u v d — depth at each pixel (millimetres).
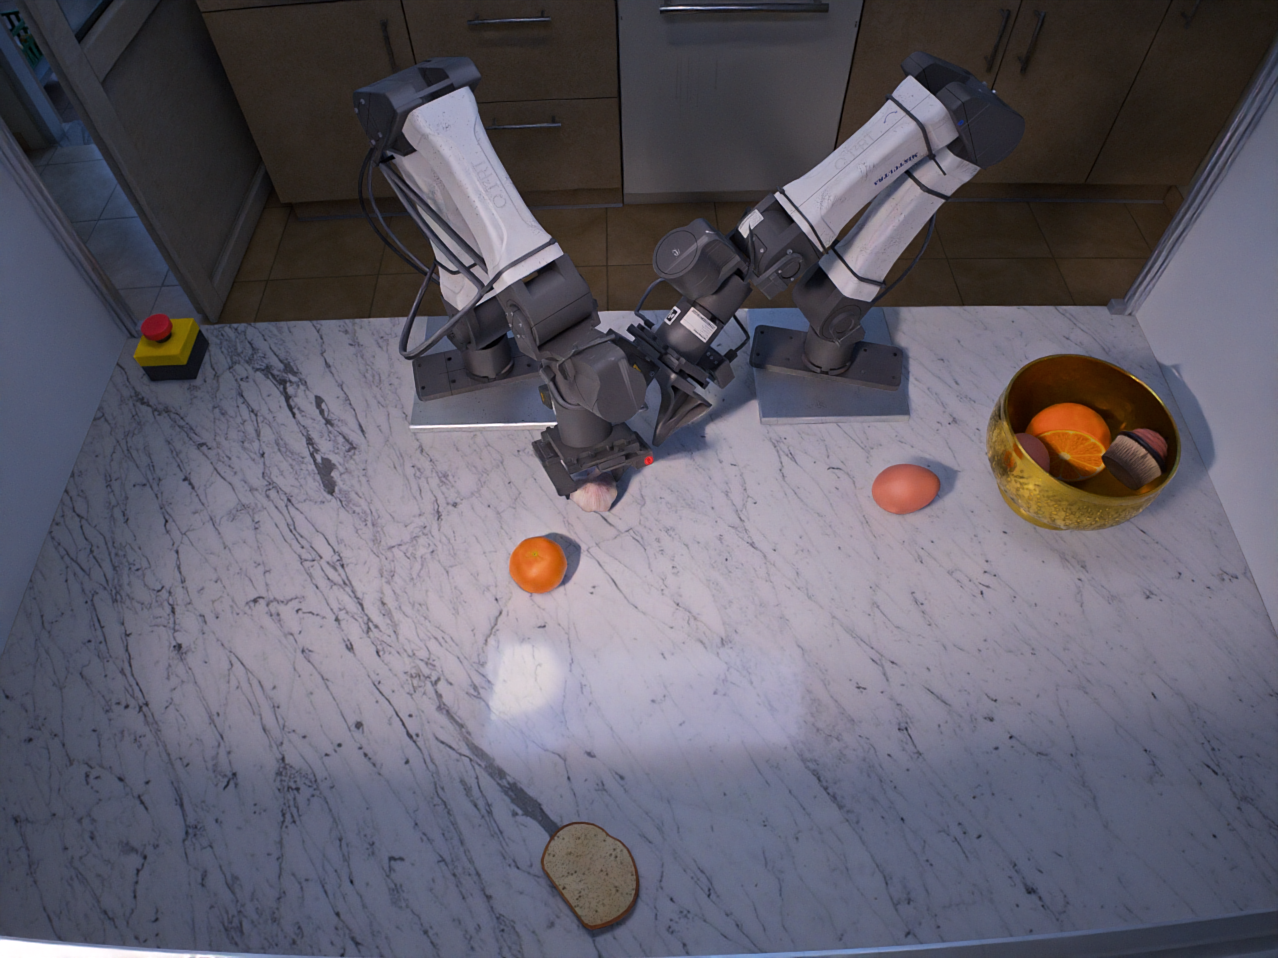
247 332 1154
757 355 1096
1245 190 915
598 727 845
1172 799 791
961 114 763
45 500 972
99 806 795
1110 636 891
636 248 2411
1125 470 873
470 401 1064
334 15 1906
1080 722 839
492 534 971
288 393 1092
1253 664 868
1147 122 2212
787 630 902
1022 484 882
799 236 828
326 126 2163
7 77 2546
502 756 829
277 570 946
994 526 971
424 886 760
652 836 785
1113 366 929
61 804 795
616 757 828
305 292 2329
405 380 1101
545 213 2502
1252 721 832
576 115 2174
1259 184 890
